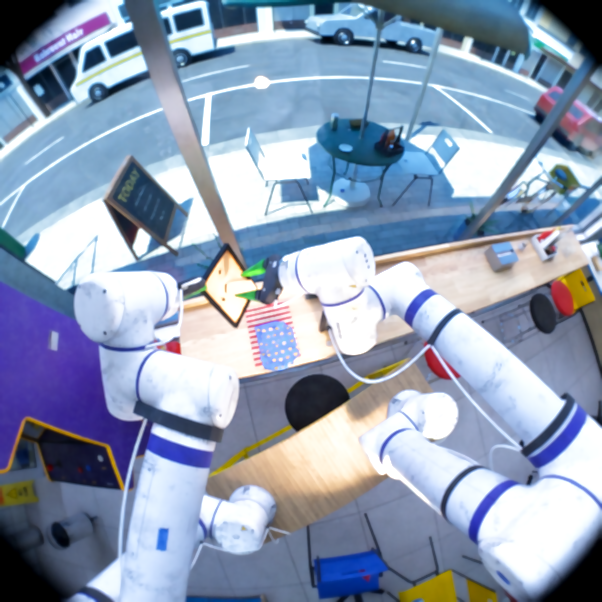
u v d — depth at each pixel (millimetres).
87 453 720
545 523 132
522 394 279
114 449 754
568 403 216
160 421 275
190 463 259
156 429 273
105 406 804
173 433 268
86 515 1174
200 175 575
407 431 619
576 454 169
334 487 835
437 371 1182
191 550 209
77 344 738
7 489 928
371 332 532
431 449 481
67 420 567
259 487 831
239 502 697
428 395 734
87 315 263
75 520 1030
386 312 529
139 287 324
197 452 272
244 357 946
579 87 310
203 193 635
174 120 408
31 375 469
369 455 682
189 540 211
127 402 319
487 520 210
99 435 702
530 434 250
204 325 996
